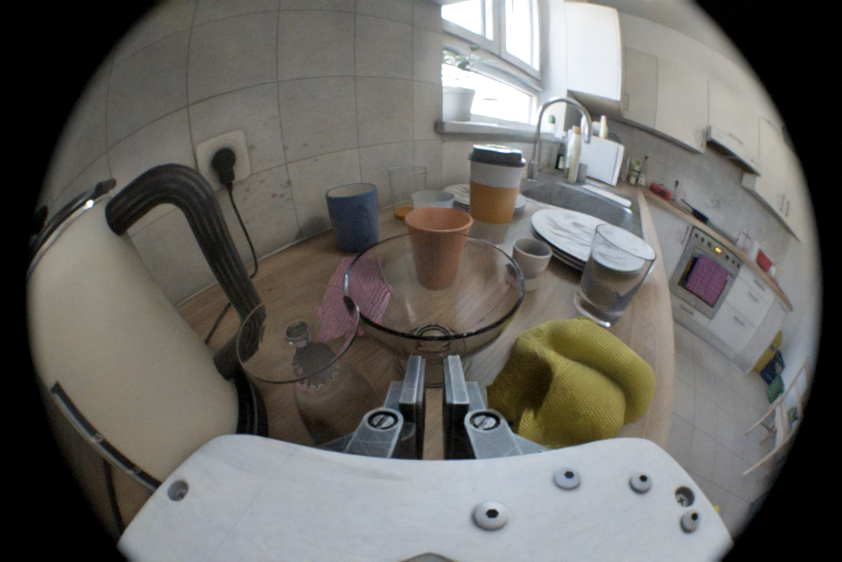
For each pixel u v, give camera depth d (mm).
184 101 151
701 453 562
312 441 163
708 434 626
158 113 126
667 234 1244
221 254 116
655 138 1236
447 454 77
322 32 231
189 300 294
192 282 292
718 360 1021
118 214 51
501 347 241
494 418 69
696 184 1107
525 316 276
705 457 524
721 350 1052
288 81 258
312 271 349
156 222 206
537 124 695
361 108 380
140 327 69
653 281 338
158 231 214
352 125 388
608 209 772
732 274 818
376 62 337
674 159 1186
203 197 94
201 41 102
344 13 224
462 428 70
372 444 56
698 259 1037
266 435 155
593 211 823
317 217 436
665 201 1188
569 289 316
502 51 718
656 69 690
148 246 206
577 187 893
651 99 911
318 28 221
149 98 97
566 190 869
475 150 331
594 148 1029
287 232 403
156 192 68
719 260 903
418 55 381
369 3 232
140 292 74
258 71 211
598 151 1021
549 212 467
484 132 626
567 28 695
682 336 1307
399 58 360
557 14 653
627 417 140
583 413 131
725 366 947
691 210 1260
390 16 278
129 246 69
